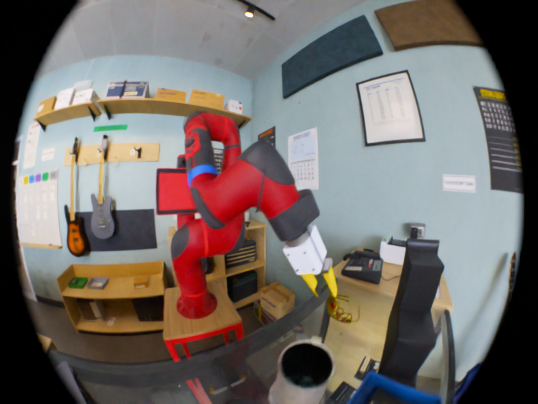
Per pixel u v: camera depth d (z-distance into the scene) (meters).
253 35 1.130
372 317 0.419
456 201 0.330
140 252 1.196
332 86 0.970
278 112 1.537
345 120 0.929
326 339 0.593
